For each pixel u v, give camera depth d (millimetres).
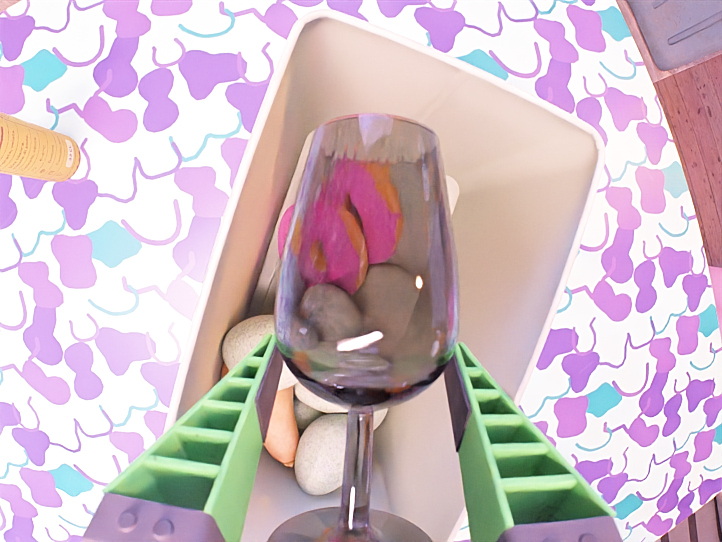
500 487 83
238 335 279
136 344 408
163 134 389
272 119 207
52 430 406
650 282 471
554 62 425
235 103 394
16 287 385
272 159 252
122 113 381
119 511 71
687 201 466
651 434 501
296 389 354
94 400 409
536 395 467
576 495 84
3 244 378
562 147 228
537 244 239
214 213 404
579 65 429
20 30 353
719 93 1310
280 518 278
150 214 396
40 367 397
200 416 105
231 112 394
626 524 519
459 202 417
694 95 1296
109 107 378
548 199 242
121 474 80
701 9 651
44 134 314
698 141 1318
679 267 475
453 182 423
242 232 236
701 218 1354
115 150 384
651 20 778
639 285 469
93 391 408
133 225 395
